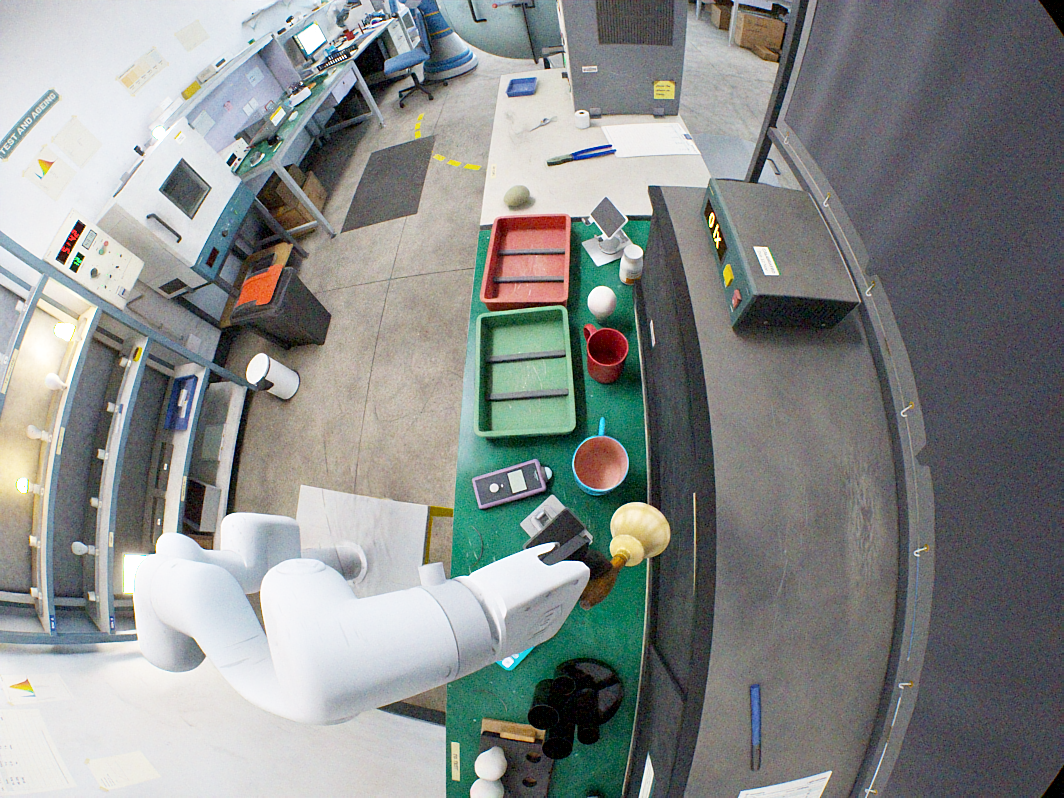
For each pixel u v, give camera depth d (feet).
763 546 1.074
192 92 3.939
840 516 1.021
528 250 2.935
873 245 1.022
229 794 1.331
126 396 3.616
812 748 0.700
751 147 3.879
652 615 1.807
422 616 0.666
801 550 1.028
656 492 2.033
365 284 6.605
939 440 0.728
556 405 2.514
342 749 2.688
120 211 2.868
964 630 0.397
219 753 1.820
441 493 5.042
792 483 1.115
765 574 1.039
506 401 2.593
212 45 4.162
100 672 1.847
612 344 2.459
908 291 0.860
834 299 1.022
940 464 0.714
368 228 7.172
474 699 1.976
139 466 4.564
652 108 3.308
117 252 3.113
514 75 4.259
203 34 3.738
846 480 1.055
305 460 5.659
